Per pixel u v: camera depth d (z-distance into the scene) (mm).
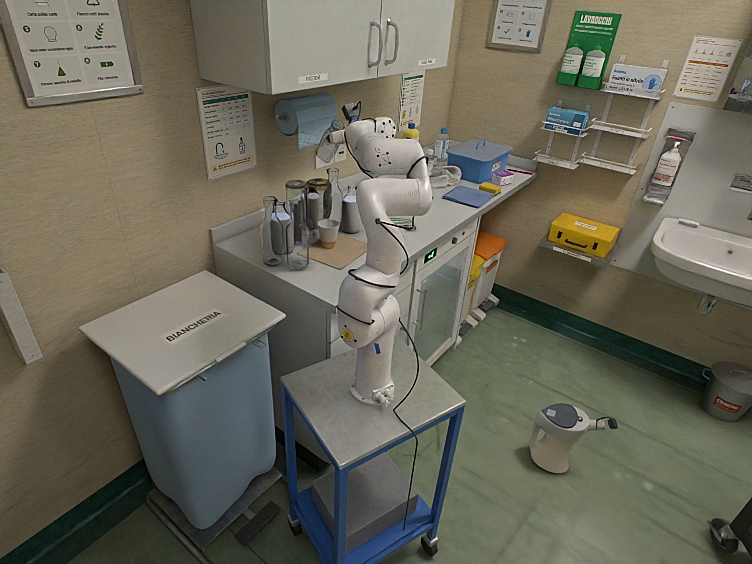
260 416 1632
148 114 1400
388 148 1082
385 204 1038
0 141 1137
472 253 2363
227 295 1545
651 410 2395
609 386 2525
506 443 2168
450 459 1442
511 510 1888
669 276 2089
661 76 2104
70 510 1684
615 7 2165
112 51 1257
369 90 2183
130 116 1361
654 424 2316
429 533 1661
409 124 2380
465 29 2608
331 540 1526
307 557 1690
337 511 1226
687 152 2216
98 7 1195
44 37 1128
